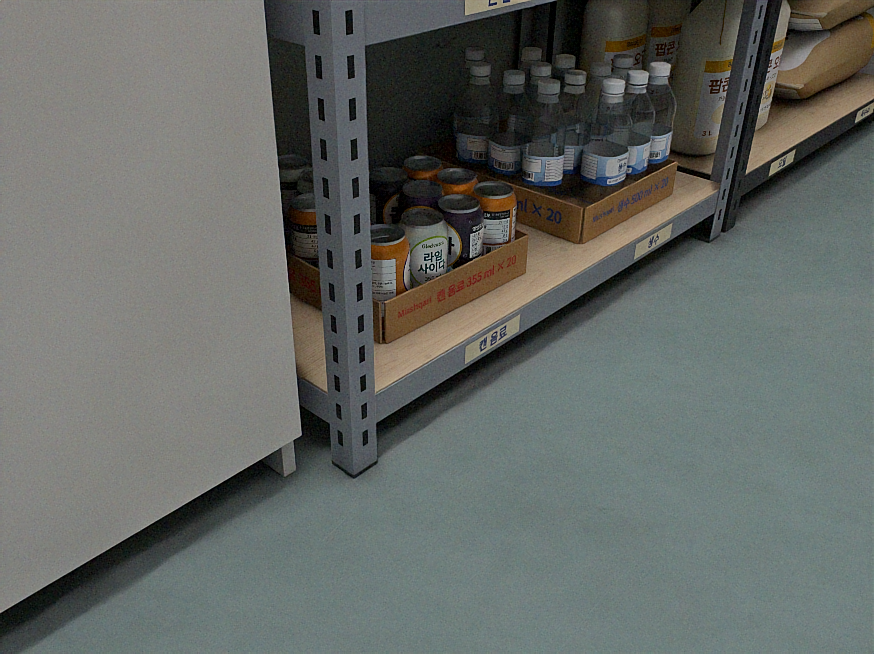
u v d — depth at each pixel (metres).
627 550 0.907
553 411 1.111
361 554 0.899
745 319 1.313
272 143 0.783
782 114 1.850
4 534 0.724
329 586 0.862
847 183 1.784
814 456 1.039
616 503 0.967
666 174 1.422
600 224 1.317
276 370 0.895
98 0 0.619
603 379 1.174
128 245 0.711
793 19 1.799
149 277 0.737
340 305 0.881
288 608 0.838
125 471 0.796
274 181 0.800
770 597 0.855
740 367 1.201
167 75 0.681
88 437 0.751
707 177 1.557
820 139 1.784
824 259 1.487
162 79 0.679
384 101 1.461
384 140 1.495
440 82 1.547
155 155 0.699
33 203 0.638
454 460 1.027
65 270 0.677
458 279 1.111
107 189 0.678
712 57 1.520
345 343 0.901
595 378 1.175
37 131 0.621
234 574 0.874
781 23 1.639
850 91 2.001
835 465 1.026
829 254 1.503
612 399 1.135
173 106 0.695
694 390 1.153
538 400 1.131
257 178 0.784
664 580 0.872
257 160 0.777
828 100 1.939
